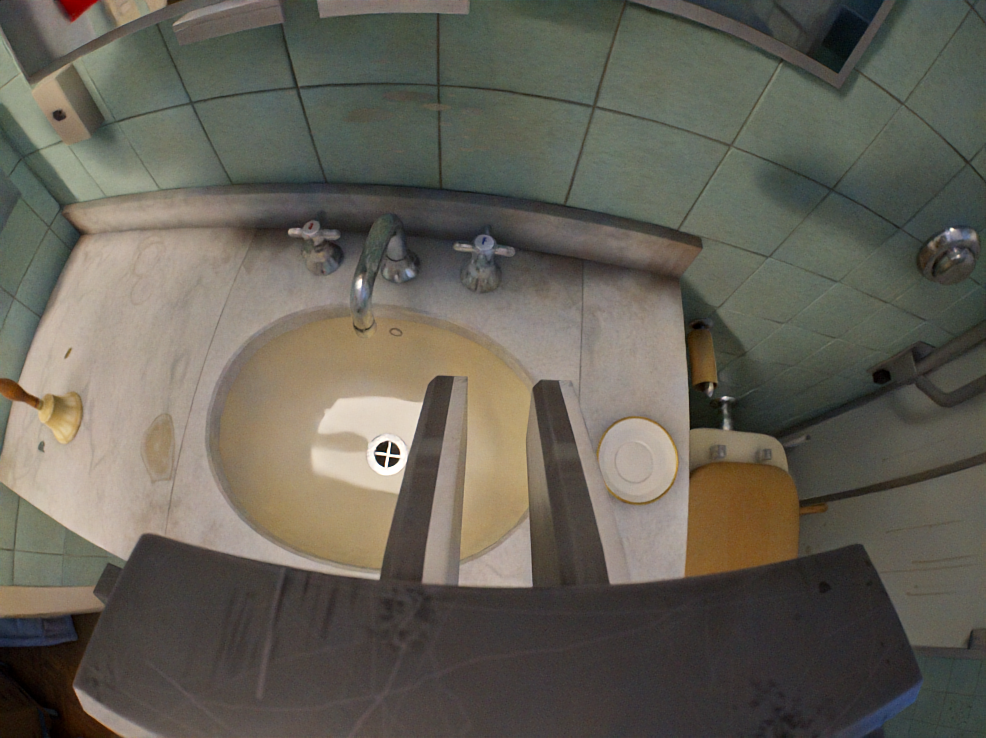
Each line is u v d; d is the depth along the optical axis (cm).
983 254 31.6
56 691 70.9
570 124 37.2
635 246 50.7
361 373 62.0
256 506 46.4
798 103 27.5
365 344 58.7
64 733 62.4
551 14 26.0
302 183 47.9
